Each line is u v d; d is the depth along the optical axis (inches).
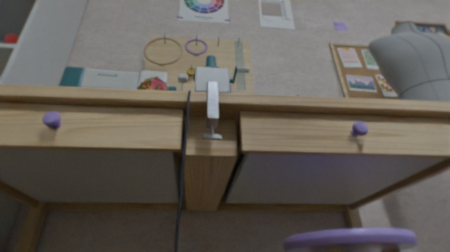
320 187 34.09
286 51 63.49
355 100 25.72
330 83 59.97
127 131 23.24
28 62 42.90
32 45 43.80
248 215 44.93
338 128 25.19
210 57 28.69
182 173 21.15
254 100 24.74
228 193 36.79
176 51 59.49
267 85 58.22
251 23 67.03
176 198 37.75
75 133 22.75
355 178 31.20
